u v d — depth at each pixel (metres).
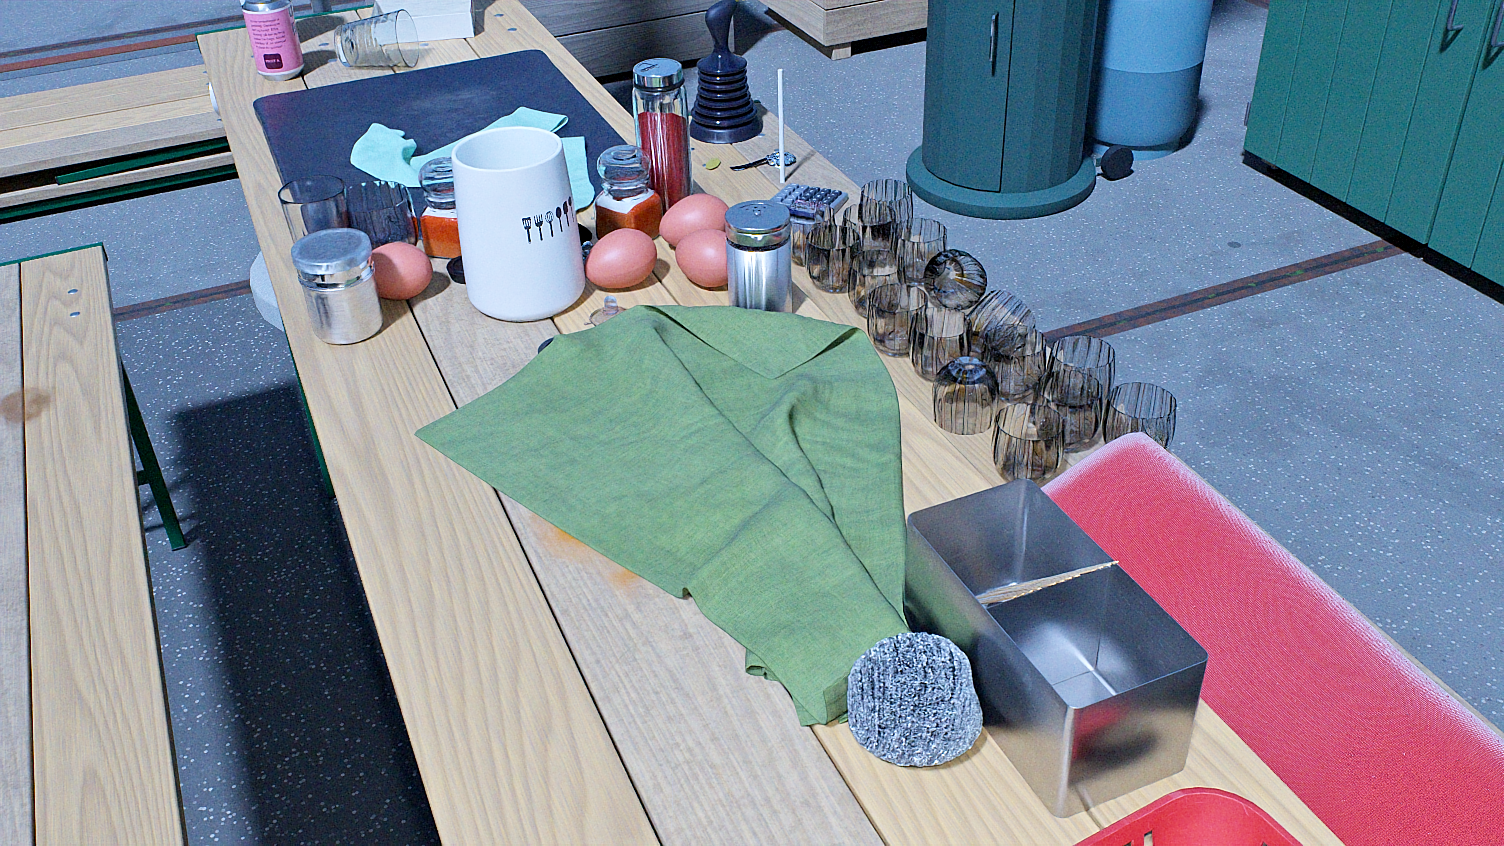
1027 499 0.972
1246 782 0.861
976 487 1.119
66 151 3.359
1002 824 0.842
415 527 1.104
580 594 1.030
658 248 1.488
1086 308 2.854
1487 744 1.141
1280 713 1.231
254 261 3.038
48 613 1.486
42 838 1.235
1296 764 1.192
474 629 1.003
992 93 3.071
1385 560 2.175
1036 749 0.838
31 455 1.734
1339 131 3.050
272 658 2.087
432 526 1.104
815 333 1.298
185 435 2.593
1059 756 0.813
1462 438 2.433
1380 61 2.896
